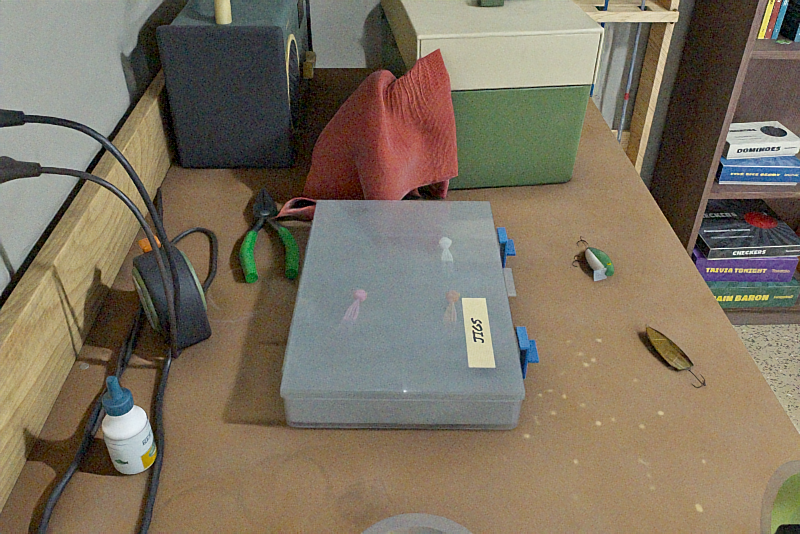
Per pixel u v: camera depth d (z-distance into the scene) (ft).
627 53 6.217
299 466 1.721
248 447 1.767
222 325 2.139
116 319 2.158
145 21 3.025
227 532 1.576
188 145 2.857
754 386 1.947
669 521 1.605
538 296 2.261
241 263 2.350
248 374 1.973
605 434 1.807
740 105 6.405
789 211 7.070
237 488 1.669
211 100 2.748
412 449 1.765
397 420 1.841
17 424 1.685
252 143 2.854
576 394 1.919
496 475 1.703
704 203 5.869
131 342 2.045
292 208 2.598
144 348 2.055
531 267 2.388
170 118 2.952
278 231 2.495
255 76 2.694
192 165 2.909
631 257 2.438
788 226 6.465
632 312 2.200
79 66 2.350
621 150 3.089
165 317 1.940
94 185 2.217
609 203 2.727
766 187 5.908
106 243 2.246
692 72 5.984
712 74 5.627
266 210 2.592
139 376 1.964
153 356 2.029
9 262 1.893
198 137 2.837
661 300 2.249
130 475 1.697
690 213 6.050
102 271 2.211
